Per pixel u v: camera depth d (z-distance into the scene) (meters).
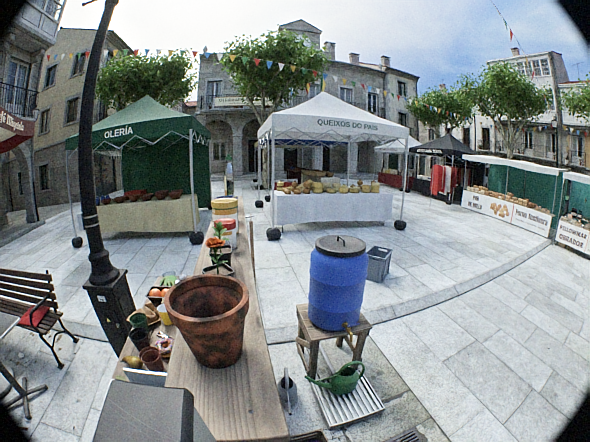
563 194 4.165
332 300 1.386
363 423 1.129
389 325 2.197
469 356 1.511
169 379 0.211
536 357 1.071
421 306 2.401
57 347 1.223
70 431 0.543
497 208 6.184
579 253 2.819
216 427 0.160
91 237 1.152
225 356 0.237
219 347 0.226
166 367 0.738
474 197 7.286
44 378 0.805
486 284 2.681
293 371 1.678
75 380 0.996
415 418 1.066
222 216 0.696
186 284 0.274
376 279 2.922
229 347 0.236
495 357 1.359
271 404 0.198
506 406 0.793
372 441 0.961
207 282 0.291
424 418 1.041
